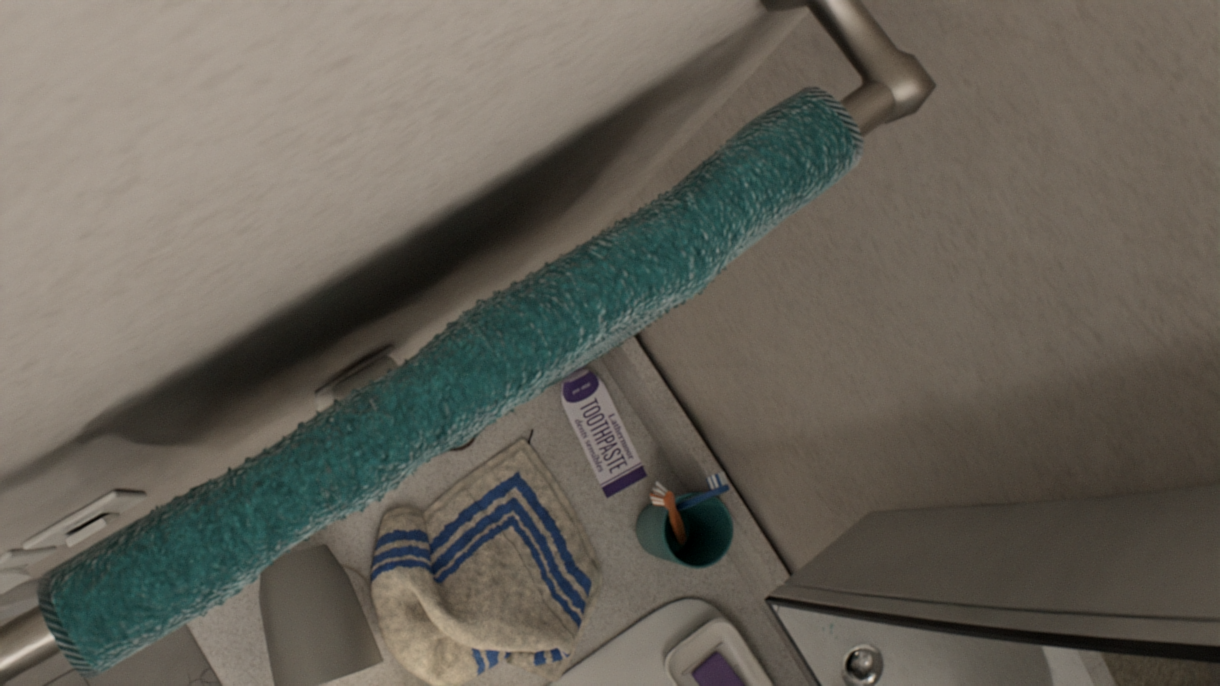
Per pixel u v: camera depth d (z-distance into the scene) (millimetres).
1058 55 376
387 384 338
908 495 662
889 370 616
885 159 524
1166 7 311
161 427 505
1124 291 395
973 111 442
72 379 318
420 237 443
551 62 309
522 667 957
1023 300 466
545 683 959
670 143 670
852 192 567
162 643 1751
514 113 340
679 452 980
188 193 230
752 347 785
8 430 330
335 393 726
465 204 435
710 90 561
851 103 379
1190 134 325
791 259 667
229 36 173
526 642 920
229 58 181
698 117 636
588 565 985
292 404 755
